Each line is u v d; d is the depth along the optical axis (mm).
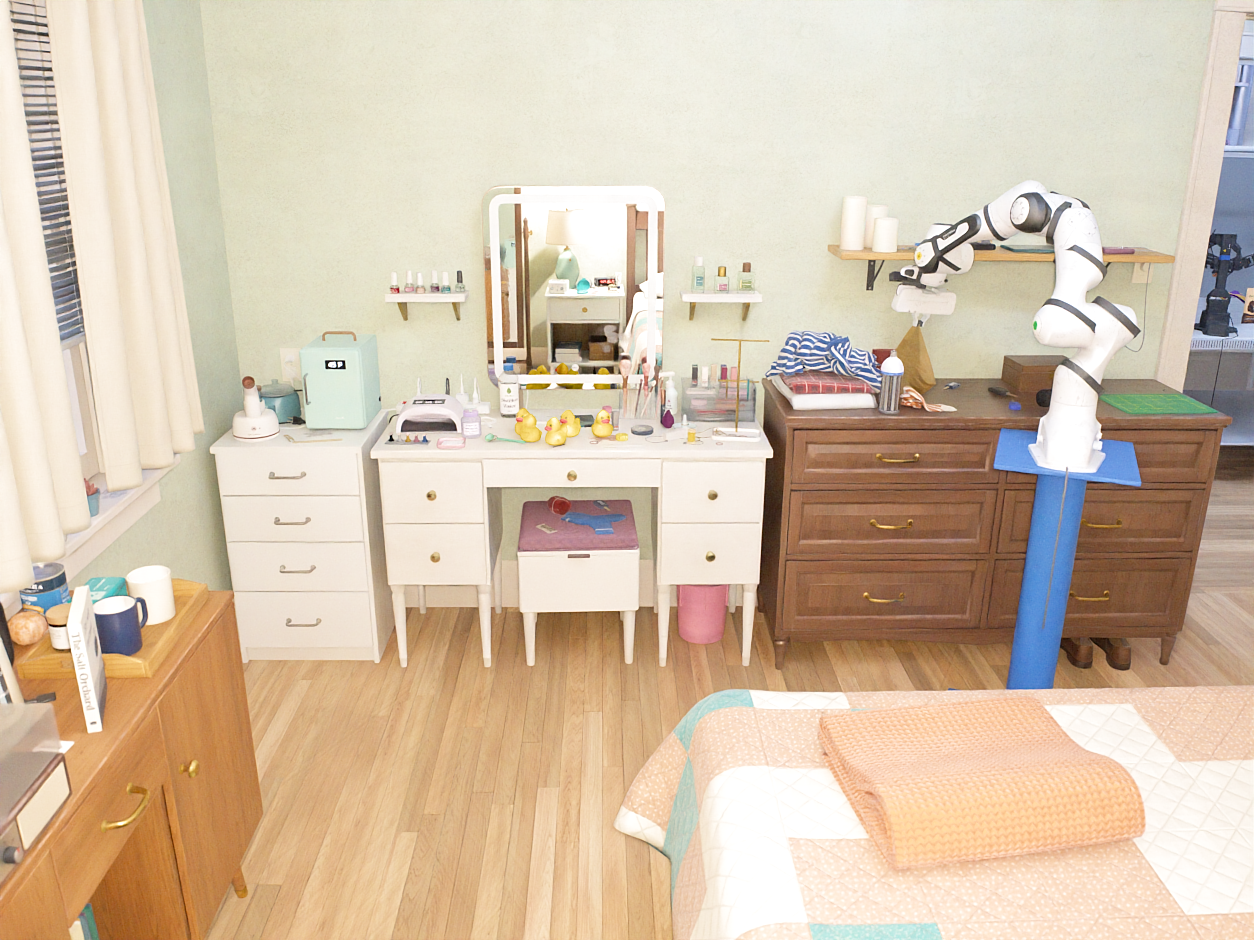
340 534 3175
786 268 3365
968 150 3250
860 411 3067
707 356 3458
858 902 1522
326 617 3268
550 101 3184
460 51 3131
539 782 2754
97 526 2312
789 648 3453
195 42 3043
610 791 2718
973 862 1604
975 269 3375
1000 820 1577
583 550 3196
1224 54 3145
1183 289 3389
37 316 1948
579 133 3216
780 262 3358
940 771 1656
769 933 1460
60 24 2044
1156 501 3134
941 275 3075
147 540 2739
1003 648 3451
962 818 1571
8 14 1788
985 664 3351
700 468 3080
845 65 3161
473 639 3504
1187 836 1655
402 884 2380
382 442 3123
